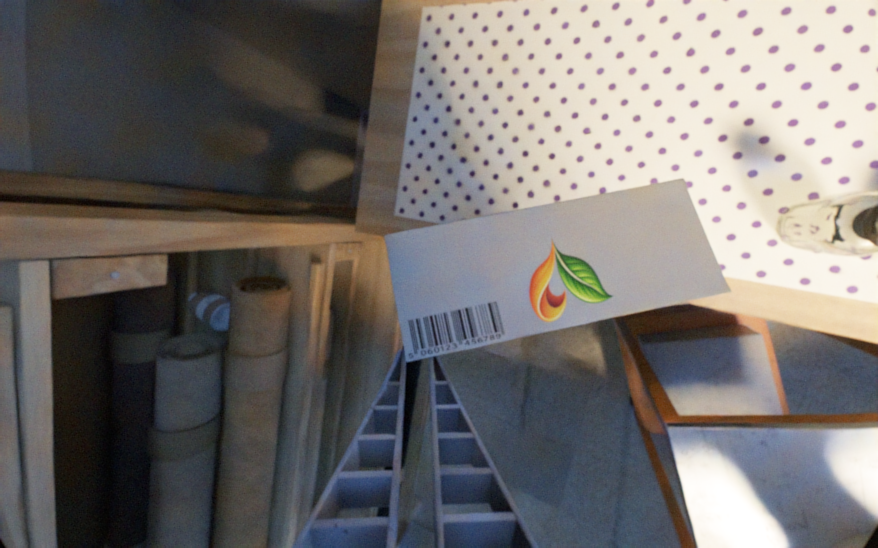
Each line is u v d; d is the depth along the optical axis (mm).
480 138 556
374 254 1070
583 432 1410
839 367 1095
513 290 181
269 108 1119
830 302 418
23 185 605
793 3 403
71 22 691
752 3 416
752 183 431
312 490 1209
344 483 114
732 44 426
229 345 642
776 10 409
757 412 924
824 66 398
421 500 1750
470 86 553
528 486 1525
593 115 490
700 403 970
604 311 179
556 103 507
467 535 105
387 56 607
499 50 530
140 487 842
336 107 1401
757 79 420
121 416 794
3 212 286
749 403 928
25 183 607
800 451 443
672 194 195
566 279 182
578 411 1409
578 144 501
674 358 982
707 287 183
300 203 1189
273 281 699
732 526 480
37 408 319
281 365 670
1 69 623
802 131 410
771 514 462
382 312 1080
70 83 706
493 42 533
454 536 104
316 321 669
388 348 1085
